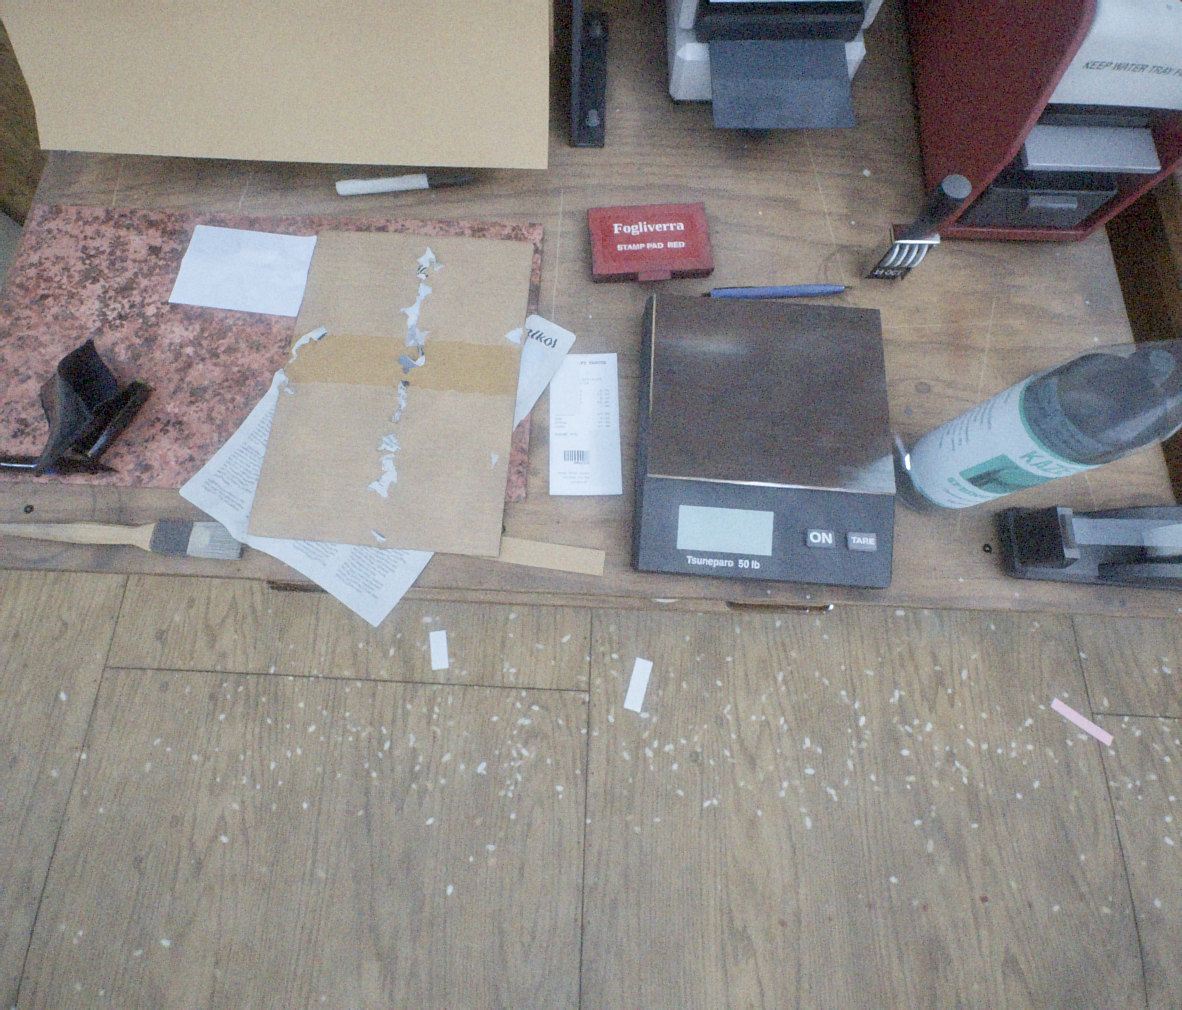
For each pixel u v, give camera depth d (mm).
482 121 422
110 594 1241
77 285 451
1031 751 1144
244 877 1090
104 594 1241
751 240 462
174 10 393
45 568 393
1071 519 344
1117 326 438
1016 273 452
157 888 1087
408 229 464
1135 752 1143
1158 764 1137
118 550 395
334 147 428
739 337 391
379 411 411
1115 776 1131
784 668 1191
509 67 404
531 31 391
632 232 446
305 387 419
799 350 389
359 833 1110
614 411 421
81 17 398
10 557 394
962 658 1193
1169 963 1044
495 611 1227
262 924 1069
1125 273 517
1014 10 381
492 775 1137
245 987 1043
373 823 1114
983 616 1217
